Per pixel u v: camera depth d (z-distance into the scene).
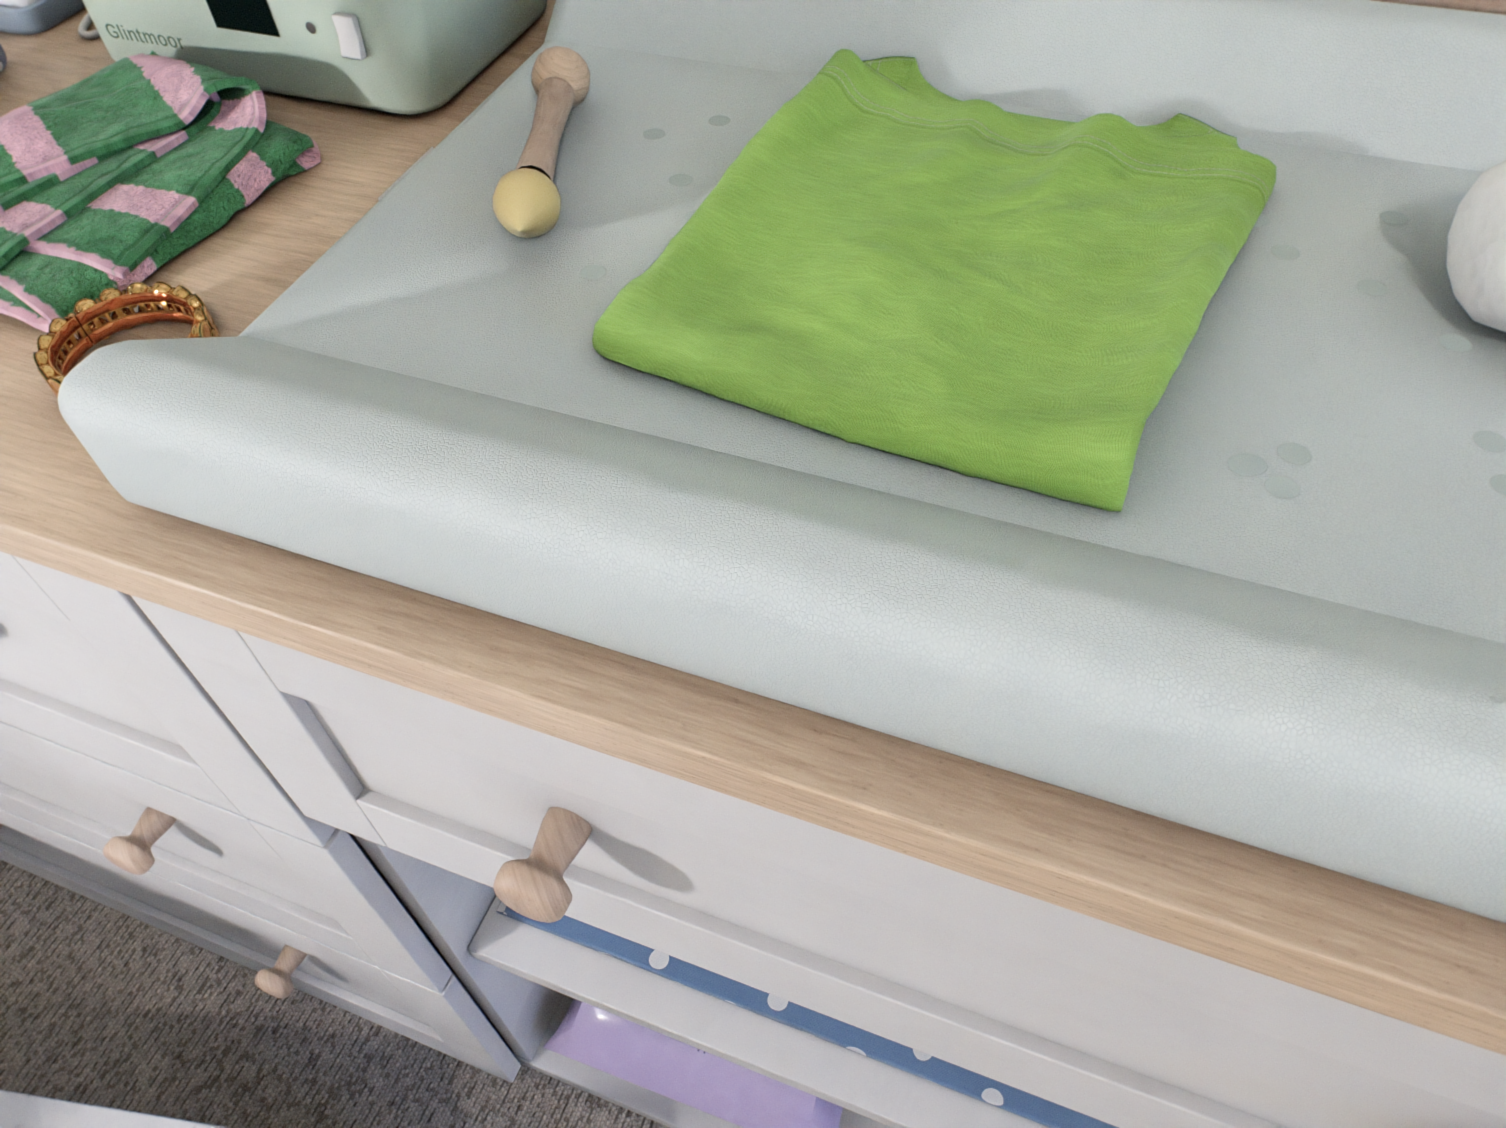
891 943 0.451
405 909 0.829
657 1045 0.981
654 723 0.357
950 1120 0.756
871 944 0.460
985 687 0.299
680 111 0.556
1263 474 0.377
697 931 0.508
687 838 0.449
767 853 0.409
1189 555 0.356
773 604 0.312
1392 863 0.289
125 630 0.491
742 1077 0.959
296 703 0.491
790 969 0.499
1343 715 0.273
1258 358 0.416
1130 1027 0.424
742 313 0.431
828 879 0.406
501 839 0.538
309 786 0.566
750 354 0.409
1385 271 0.446
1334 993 0.312
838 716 0.340
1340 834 0.288
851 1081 0.775
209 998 1.202
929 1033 0.493
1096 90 0.535
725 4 0.589
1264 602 0.324
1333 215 0.472
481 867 0.561
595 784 0.422
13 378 0.488
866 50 0.567
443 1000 0.873
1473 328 0.421
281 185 0.582
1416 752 0.267
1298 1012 0.346
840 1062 0.783
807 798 0.344
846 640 0.308
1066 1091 0.483
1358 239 0.461
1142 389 0.375
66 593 0.484
